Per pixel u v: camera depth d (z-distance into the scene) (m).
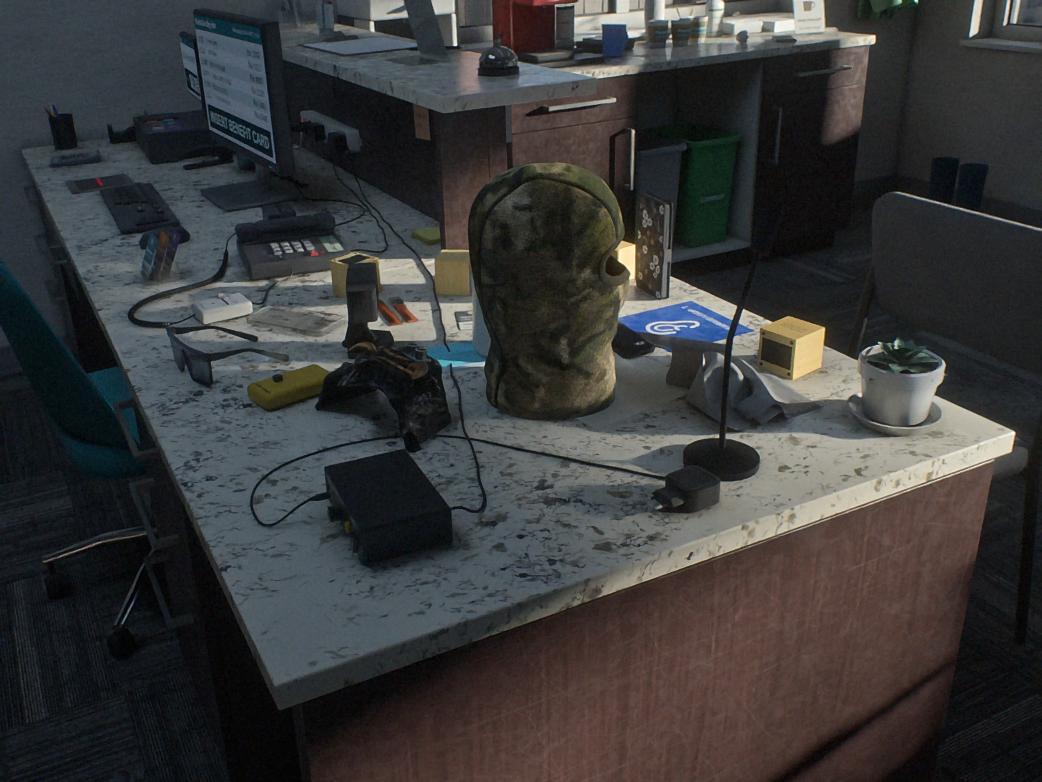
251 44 2.227
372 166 2.557
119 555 2.423
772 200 3.975
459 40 3.745
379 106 2.427
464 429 1.331
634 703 1.134
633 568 1.058
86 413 1.901
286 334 1.680
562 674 1.067
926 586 1.305
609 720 1.125
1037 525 2.367
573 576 1.039
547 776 1.112
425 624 0.979
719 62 3.624
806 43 3.776
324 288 1.880
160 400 1.468
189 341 1.671
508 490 1.198
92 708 1.951
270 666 0.934
